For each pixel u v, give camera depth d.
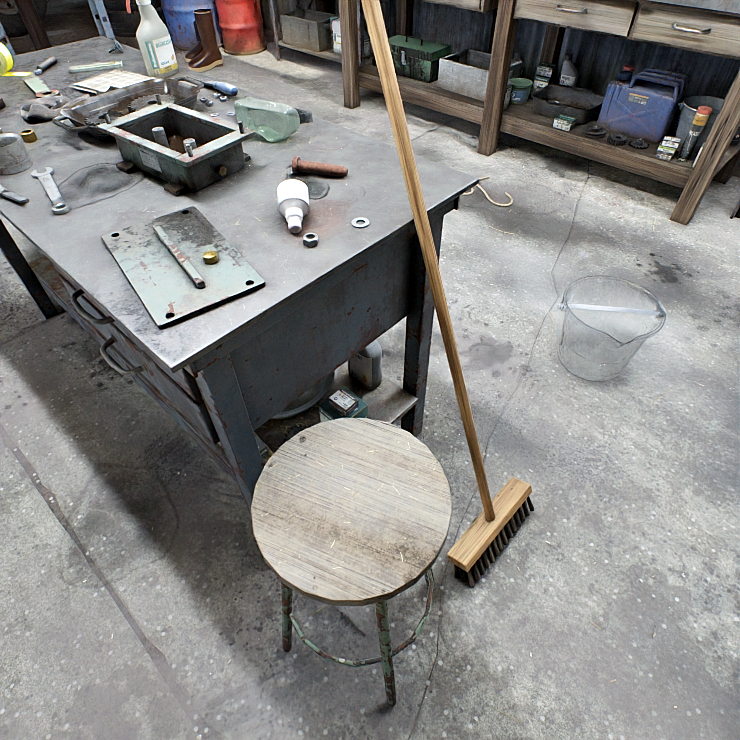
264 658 1.179
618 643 1.188
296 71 4.071
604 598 1.257
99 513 1.440
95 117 1.173
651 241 2.326
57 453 1.583
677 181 2.405
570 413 1.654
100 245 0.857
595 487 1.468
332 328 1.029
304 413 1.399
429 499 0.795
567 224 2.438
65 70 1.507
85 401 1.727
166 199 0.961
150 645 1.207
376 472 0.830
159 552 1.359
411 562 0.727
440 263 2.238
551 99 2.927
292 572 0.720
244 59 4.313
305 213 0.893
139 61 1.554
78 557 1.353
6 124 1.229
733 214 2.429
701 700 1.108
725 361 1.801
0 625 1.240
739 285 2.094
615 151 2.526
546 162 2.891
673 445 1.562
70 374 1.816
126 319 0.724
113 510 1.446
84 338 1.945
